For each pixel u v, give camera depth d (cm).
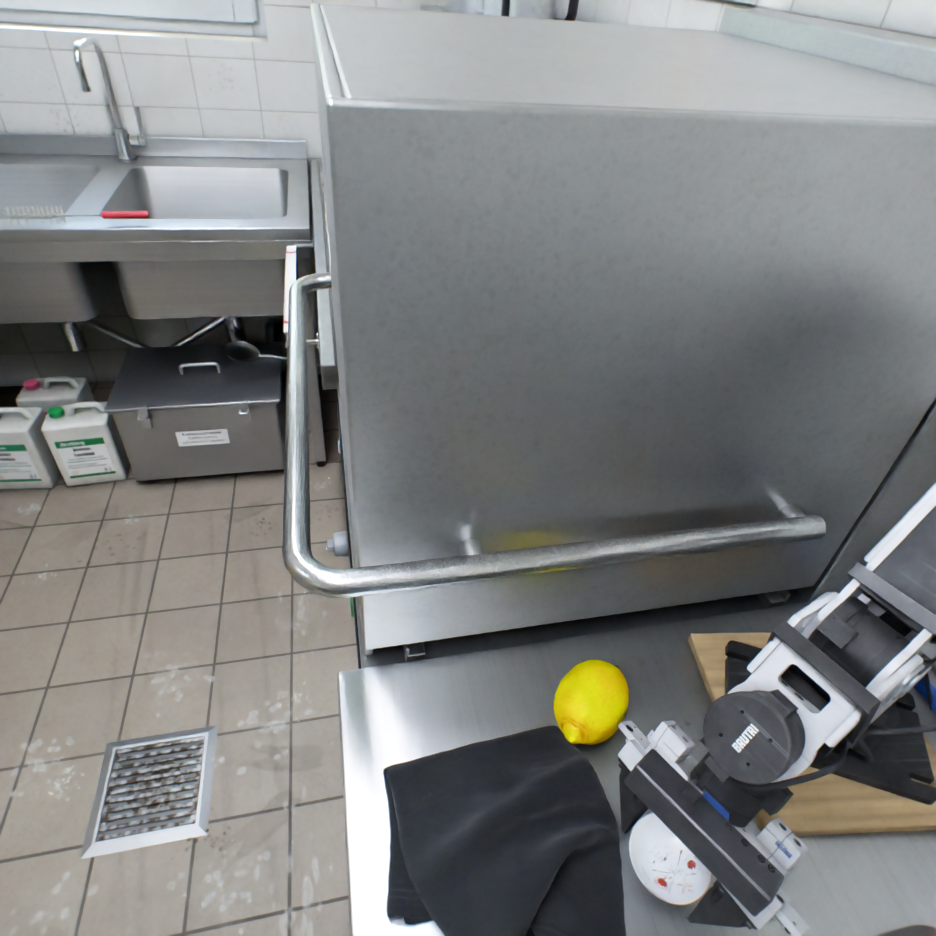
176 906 126.1
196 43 199.1
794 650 47.8
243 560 195.7
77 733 151.1
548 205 44.0
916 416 67.4
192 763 147.0
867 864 61.0
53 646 168.3
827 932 56.4
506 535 65.5
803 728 47.3
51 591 181.7
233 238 171.8
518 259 46.1
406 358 49.4
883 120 45.7
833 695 46.7
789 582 83.8
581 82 48.9
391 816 60.6
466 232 44.0
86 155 210.3
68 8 194.0
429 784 62.5
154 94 205.2
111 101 197.2
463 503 61.1
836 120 44.7
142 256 169.9
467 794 62.5
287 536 63.0
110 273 200.9
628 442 60.6
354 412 51.6
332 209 44.3
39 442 204.9
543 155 41.8
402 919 54.9
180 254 171.7
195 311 189.5
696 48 74.7
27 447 201.5
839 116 45.9
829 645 50.2
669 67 59.6
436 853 57.3
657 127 42.2
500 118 39.8
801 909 57.7
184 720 155.4
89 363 257.9
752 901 46.2
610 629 82.3
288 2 197.5
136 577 187.7
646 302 50.9
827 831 62.0
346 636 177.3
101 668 164.5
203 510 210.9
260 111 214.5
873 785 65.1
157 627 175.1
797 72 63.8
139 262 177.2
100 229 163.4
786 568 81.4
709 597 81.9
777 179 46.5
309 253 179.0
